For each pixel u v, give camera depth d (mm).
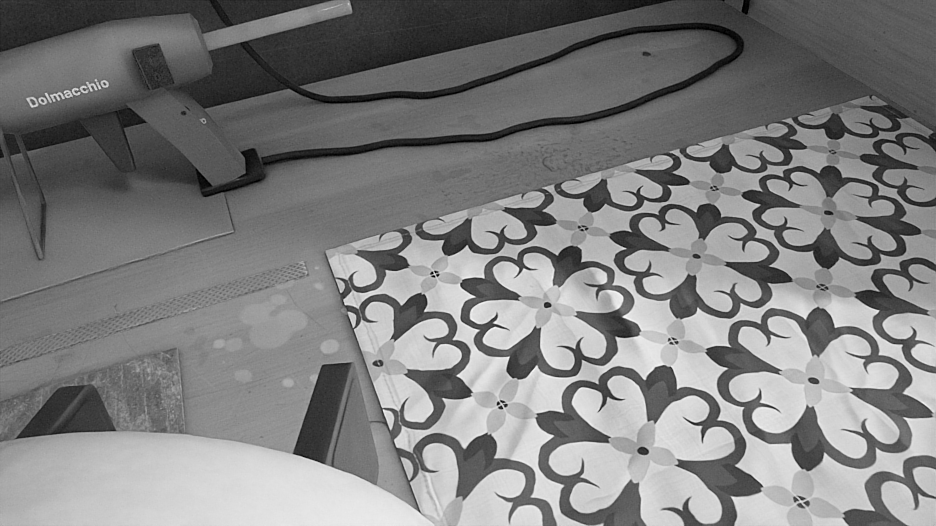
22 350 383
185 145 448
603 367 351
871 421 318
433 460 317
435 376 352
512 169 483
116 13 535
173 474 54
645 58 592
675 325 369
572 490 303
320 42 611
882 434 313
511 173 480
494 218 442
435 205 458
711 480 302
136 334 388
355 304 394
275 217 459
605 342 363
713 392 336
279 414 343
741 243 412
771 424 321
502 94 560
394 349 367
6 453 56
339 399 81
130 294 413
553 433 325
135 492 51
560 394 341
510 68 581
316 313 392
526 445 321
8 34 516
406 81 586
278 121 550
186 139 446
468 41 665
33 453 56
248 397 351
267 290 408
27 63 383
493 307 386
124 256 436
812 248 406
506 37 678
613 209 442
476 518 296
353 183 482
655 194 451
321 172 494
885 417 320
